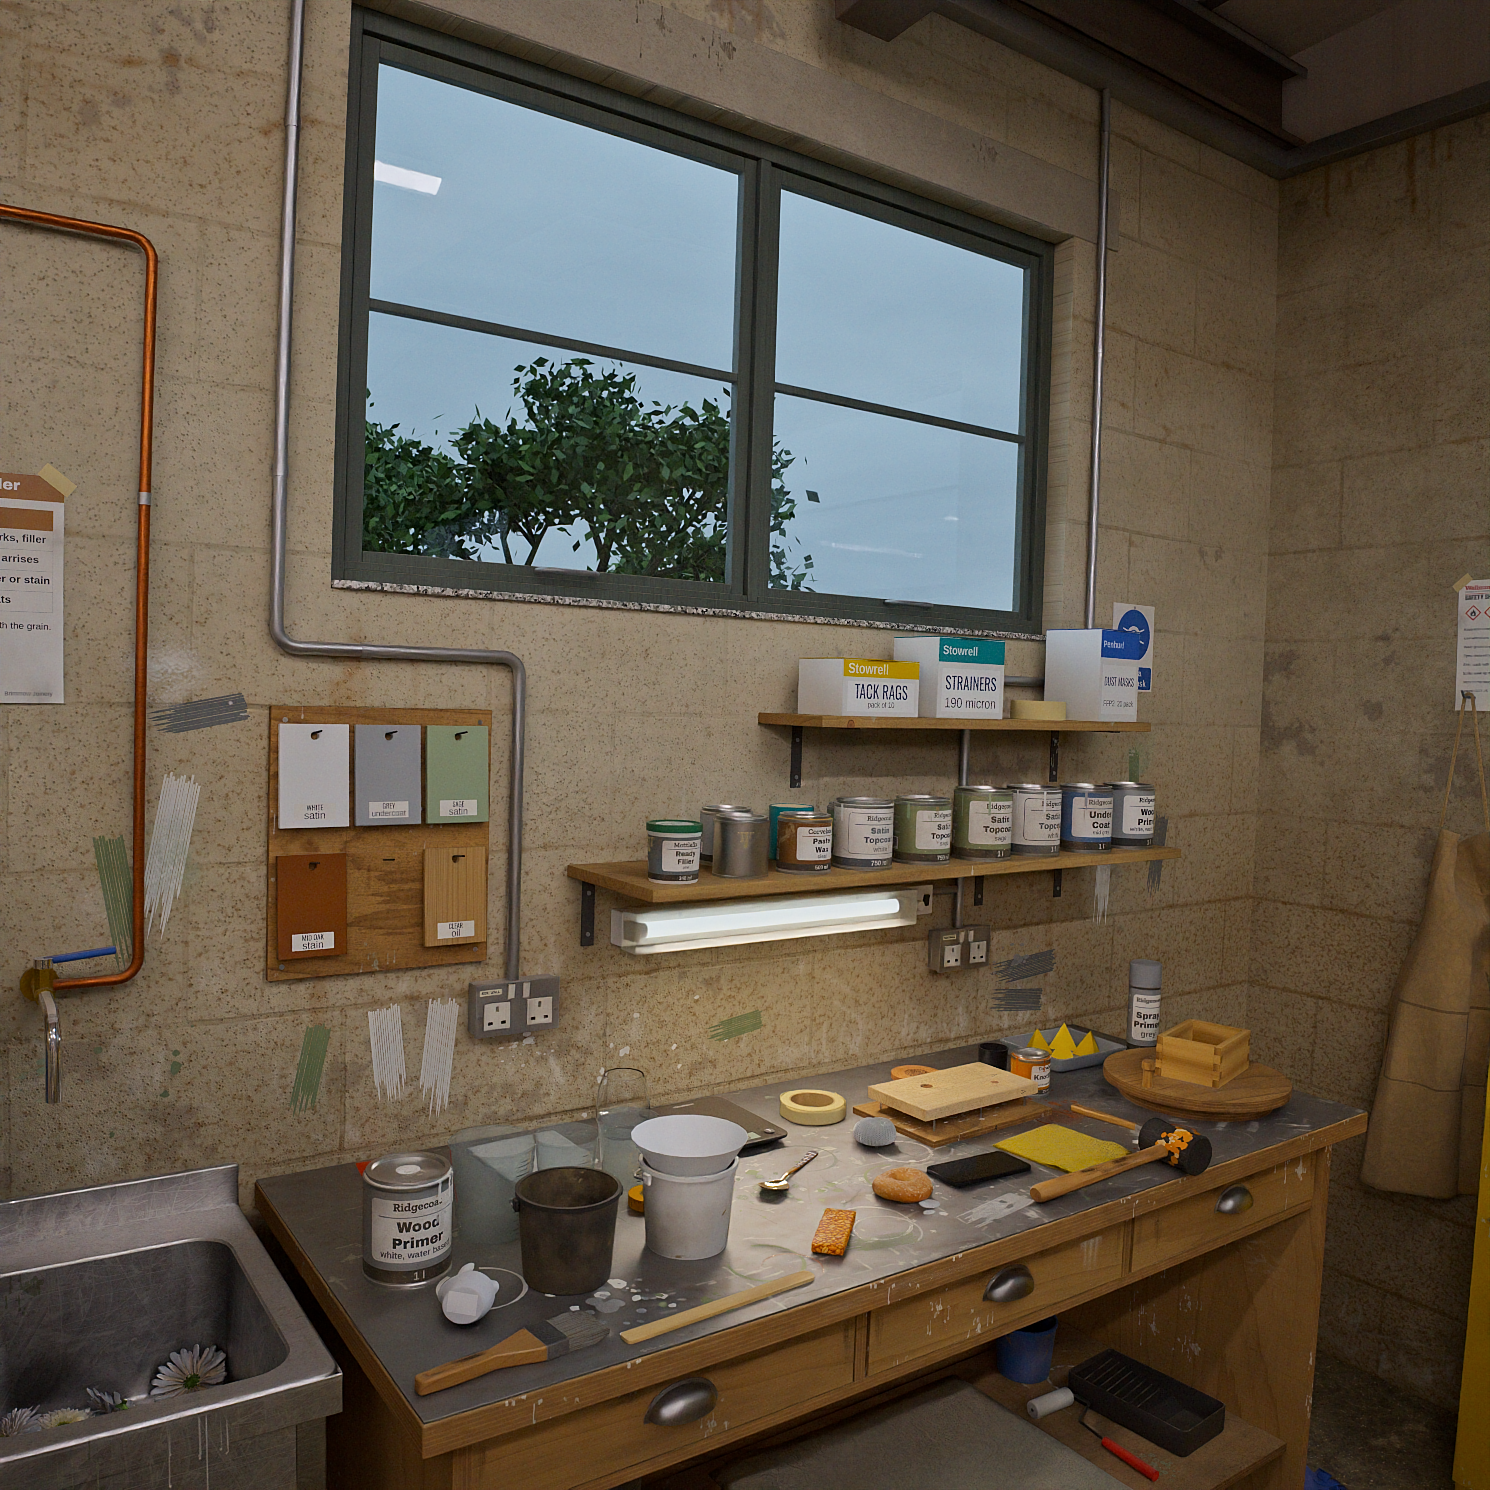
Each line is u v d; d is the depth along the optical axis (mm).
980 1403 2355
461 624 1897
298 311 1731
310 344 1743
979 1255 1621
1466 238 2713
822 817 1997
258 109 1683
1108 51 2602
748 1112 2070
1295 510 3072
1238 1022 3163
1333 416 2986
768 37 2170
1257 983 3152
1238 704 3090
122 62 1579
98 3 1558
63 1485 1152
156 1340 1581
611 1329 1375
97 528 1597
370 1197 1456
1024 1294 1721
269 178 1697
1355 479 2940
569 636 2004
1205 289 2937
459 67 1915
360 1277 1473
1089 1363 2442
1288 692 3087
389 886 1837
